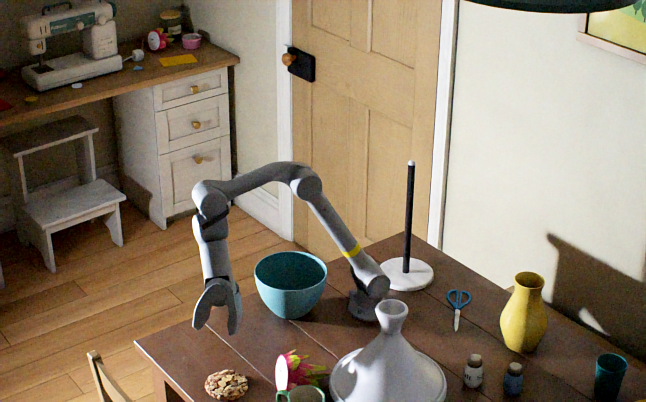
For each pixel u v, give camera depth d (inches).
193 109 162.18
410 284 100.90
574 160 110.39
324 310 97.58
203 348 91.69
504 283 126.15
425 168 132.35
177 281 154.85
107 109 172.10
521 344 90.40
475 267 129.92
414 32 126.65
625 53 99.16
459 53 120.48
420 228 137.05
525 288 88.14
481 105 120.07
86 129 158.92
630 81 100.75
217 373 87.70
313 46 144.95
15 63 157.20
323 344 92.59
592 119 106.49
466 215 128.36
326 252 158.71
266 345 92.32
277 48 151.25
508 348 92.26
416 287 100.66
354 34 136.25
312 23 144.14
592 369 89.33
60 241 165.03
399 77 131.16
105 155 175.55
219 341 92.72
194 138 164.63
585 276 114.15
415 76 128.47
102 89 149.60
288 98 153.90
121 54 163.55
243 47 160.90
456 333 94.37
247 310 97.38
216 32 166.58
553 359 90.72
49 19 145.70
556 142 111.83
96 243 164.66
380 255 106.96
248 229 169.68
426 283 101.26
